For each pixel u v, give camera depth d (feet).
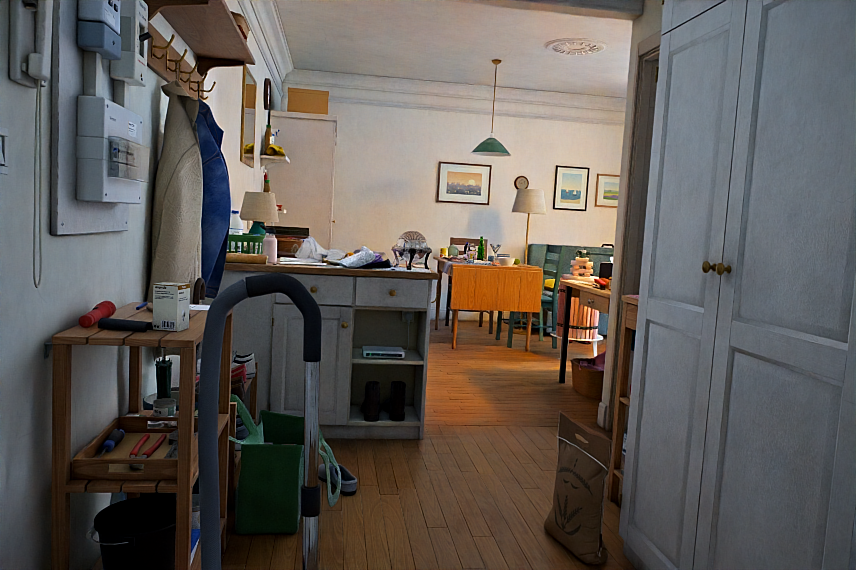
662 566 6.555
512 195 25.004
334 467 9.017
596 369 14.987
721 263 5.636
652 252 7.060
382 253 16.827
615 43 17.796
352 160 24.054
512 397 14.241
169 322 5.261
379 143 24.132
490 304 19.068
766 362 5.178
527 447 11.055
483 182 24.758
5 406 4.325
